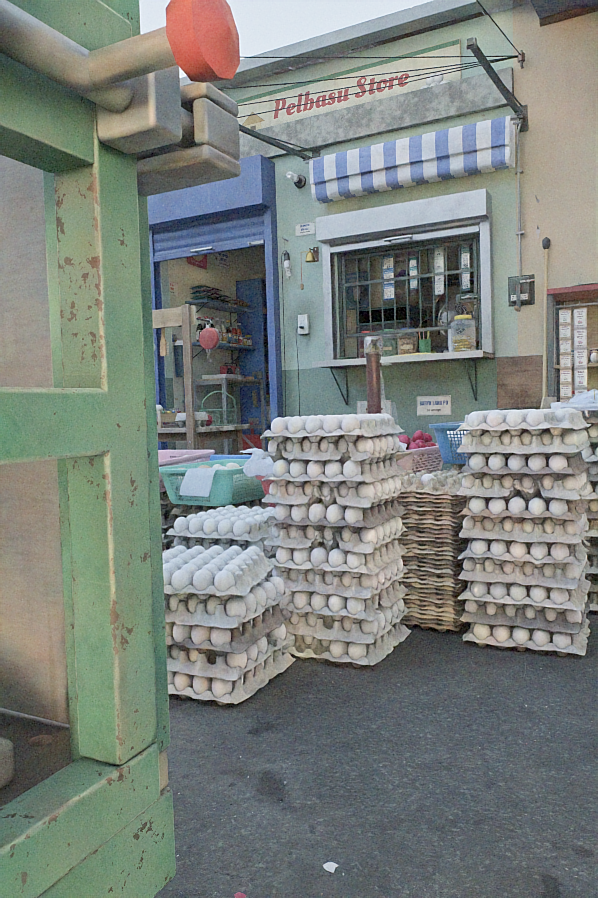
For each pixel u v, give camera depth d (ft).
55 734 1.034
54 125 0.696
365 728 4.448
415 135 14.250
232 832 3.394
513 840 3.260
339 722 4.545
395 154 13.788
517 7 13.207
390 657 5.692
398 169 13.863
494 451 5.665
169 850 0.980
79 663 0.804
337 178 14.472
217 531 6.197
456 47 13.701
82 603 0.796
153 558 0.952
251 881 3.036
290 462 5.788
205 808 3.607
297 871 3.092
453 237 14.031
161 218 16.489
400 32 14.001
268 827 3.425
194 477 7.104
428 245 14.287
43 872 0.687
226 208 15.652
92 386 0.769
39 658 1.068
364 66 14.586
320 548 5.620
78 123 0.725
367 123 14.533
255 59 15.204
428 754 4.090
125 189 0.790
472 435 5.808
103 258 0.759
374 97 14.527
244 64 15.336
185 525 6.315
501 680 5.145
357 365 14.585
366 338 14.100
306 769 3.965
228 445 18.680
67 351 0.783
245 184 15.391
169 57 0.630
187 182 0.878
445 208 13.499
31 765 0.944
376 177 14.079
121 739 0.788
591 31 12.655
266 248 15.673
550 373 12.277
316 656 5.588
